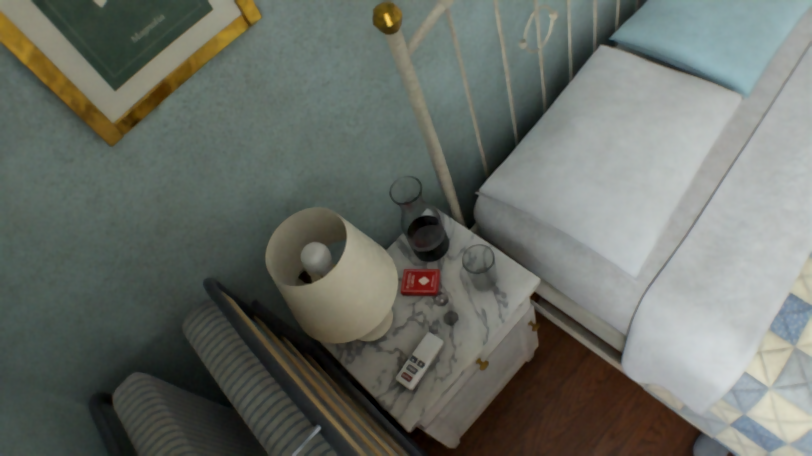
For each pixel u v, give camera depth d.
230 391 0.748
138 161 0.760
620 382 1.589
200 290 0.993
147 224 0.829
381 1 0.946
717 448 1.351
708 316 0.999
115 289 0.842
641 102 1.198
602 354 1.372
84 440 0.812
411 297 1.228
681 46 1.312
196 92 0.775
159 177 0.803
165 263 0.897
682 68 1.353
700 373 1.017
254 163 0.935
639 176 1.100
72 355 0.835
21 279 0.701
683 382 1.110
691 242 1.120
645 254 1.056
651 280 1.100
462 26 1.151
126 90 0.673
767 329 0.956
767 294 0.996
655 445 1.455
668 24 1.340
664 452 1.436
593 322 1.337
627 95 1.222
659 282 1.086
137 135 0.737
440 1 0.939
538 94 1.574
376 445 0.966
